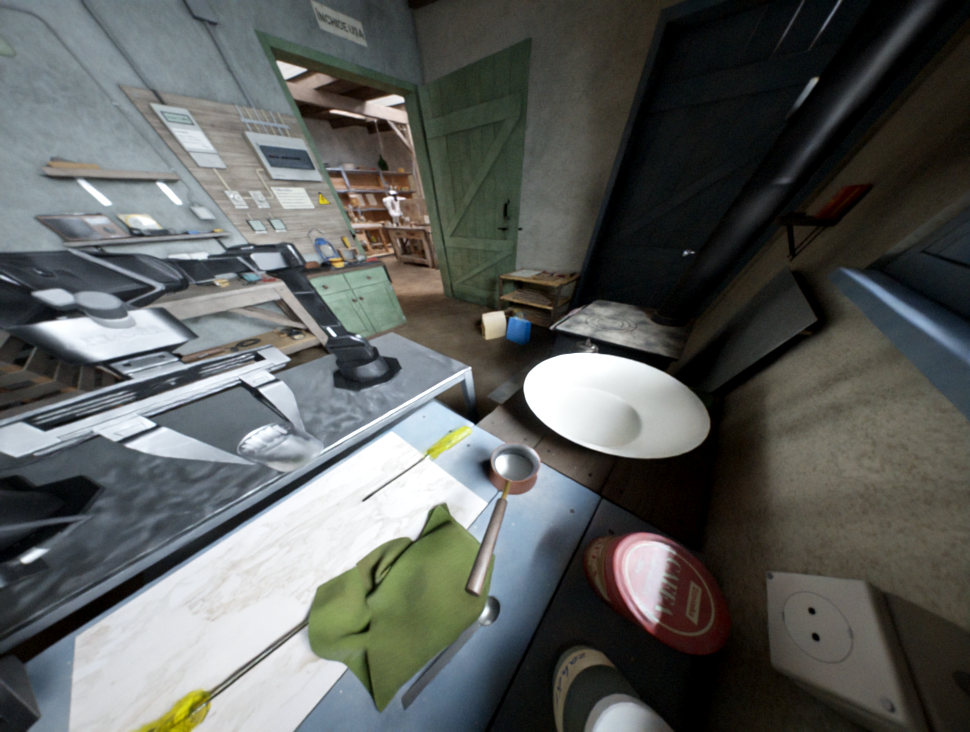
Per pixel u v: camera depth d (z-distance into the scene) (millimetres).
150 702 228
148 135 1099
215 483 442
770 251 1256
